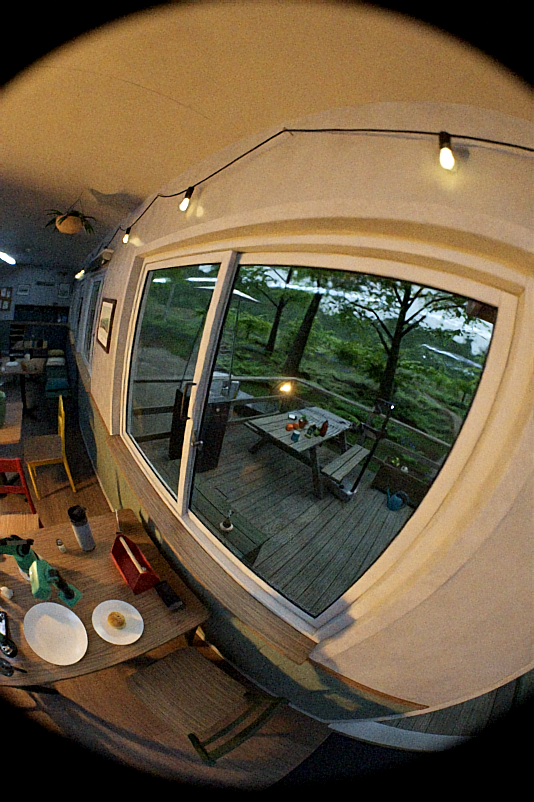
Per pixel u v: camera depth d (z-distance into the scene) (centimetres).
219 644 74.0
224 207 53.0
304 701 39.3
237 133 45.2
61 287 440.0
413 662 21.2
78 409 256.9
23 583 34.4
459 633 17.6
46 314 433.3
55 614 32.4
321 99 25.2
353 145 28.4
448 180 19.8
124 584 61.9
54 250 225.6
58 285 431.0
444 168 19.3
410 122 18.9
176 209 71.7
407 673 20.7
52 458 137.8
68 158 41.8
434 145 18.4
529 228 13.3
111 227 150.7
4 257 195.6
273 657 49.2
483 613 16.1
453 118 12.3
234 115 35.9
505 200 14.4
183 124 39.2
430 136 18.0
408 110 17.5
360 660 30.0
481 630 14.6
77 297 362.5
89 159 48.5
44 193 64.9
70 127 22.9
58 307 454.4
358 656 30.6
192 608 63.2
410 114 17.8
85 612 41.4
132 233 108.1
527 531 15.7
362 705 23.4
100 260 146.2
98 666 23.1
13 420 115.5
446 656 16.8
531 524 15.5
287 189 39.8
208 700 32.5
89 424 189.6
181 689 34.9
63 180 58.9
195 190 63.6
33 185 51.0
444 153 15.8
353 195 31.2
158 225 81.9
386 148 24.6
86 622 37.6
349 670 31.1
